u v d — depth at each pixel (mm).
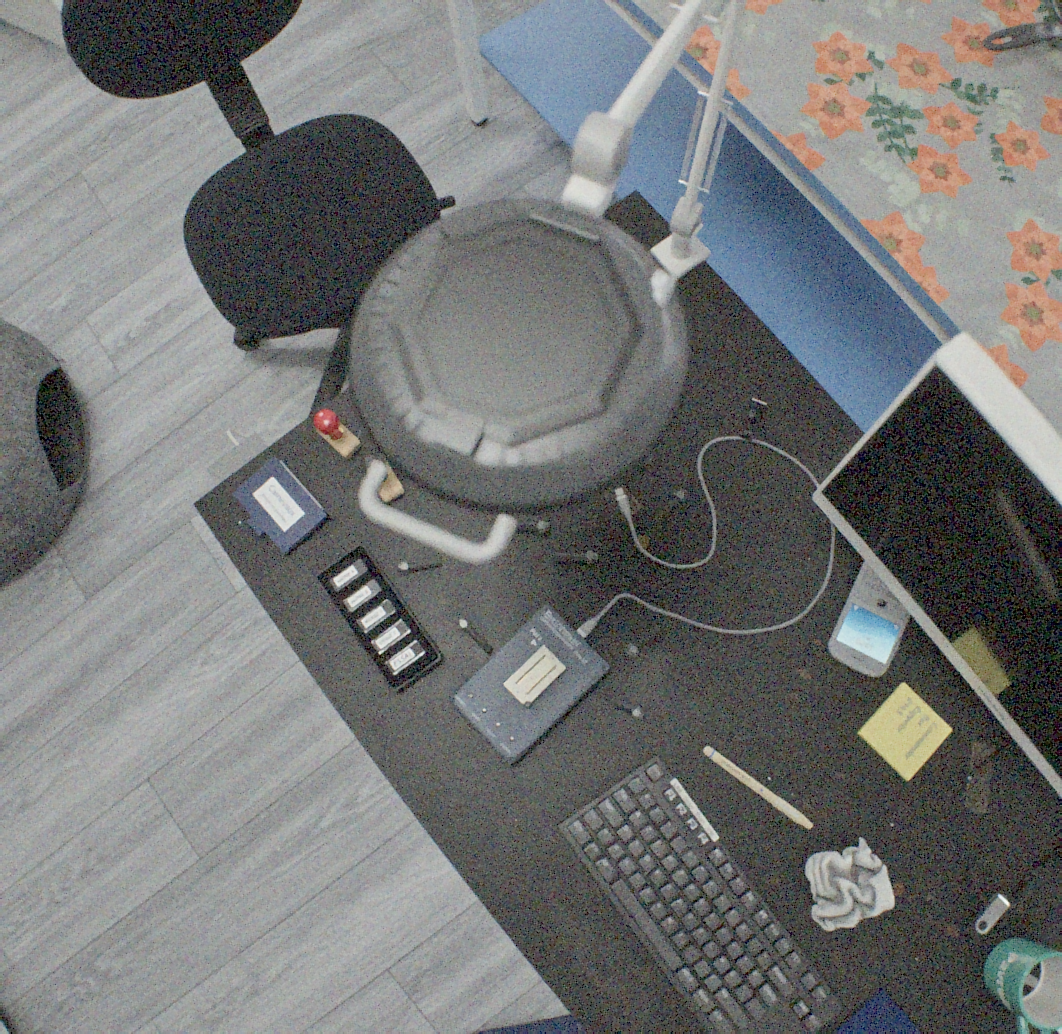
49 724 1643
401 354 486
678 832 901
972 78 1068
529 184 1929
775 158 1087
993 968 855
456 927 1572
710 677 951
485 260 499
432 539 485
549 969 878
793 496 998
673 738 935
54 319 1848
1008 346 977
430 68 2006
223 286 1355
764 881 901
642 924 872
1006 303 990
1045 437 533
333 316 1354
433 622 961
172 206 1915
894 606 955
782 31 1079
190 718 1653
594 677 922
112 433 1786
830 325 1604
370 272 1361
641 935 876
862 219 1012
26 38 2043
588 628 942
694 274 1061
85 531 1736
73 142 1961
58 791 1613
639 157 1684
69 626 1690
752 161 1686
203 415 1796
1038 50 1084
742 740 935
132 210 1913
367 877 1590
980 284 995
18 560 1626
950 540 683
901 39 1081
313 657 950
